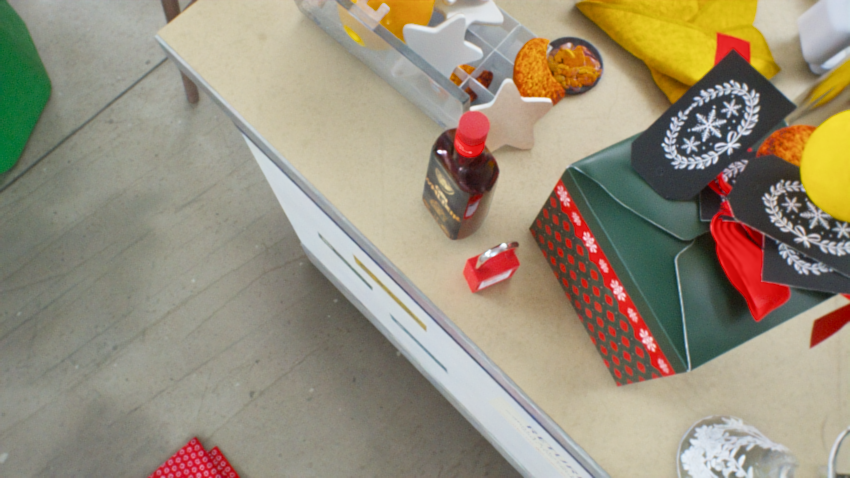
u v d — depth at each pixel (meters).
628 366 0.519
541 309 0.583
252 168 1.598
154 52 1.680
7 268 1.528
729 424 0.541
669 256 0.435
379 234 0.600
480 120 0.438
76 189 1.580
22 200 1.572
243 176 1.593
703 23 0.639
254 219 1.564
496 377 0.594
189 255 1.539
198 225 1.559
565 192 0.484
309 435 1.434
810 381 0.568
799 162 0.432
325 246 1.122
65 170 1.593
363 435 1.435
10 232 1.551
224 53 0.648
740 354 0.574
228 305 1.508
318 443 1.430
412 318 0.943
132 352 1.479
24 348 1.480
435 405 1.453
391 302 1.000
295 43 0.652
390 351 1.483
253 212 1.568
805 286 0.408
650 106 0.637
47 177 1.588
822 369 0.571
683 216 0.439
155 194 1.579
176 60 0.658
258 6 0.663
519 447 1.112
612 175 0.449
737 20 0.646
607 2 0.651
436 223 0.603
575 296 0.560
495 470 1.418
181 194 1.579
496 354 0.572
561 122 0.631
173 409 1.447
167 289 1.517
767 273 0.415
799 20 0.629
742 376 0.569
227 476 1.405
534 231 0.590
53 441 1.428
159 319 1.499
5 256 1.535
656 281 0.435
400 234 0.600
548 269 0.593
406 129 0.628
